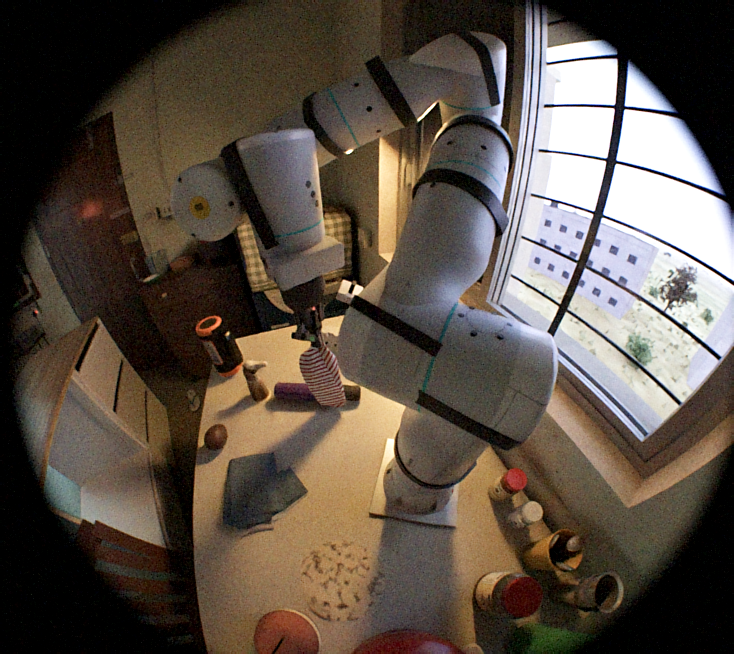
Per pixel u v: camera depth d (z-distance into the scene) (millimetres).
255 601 234
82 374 519
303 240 262
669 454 181
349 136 247
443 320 189
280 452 502
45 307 790
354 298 213
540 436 387
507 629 190
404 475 325
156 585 271
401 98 202
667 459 183
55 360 471
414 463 275
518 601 174
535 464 403
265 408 601
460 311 196
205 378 1611
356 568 310
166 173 930
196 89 690
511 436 165
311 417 588
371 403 631
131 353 1461
